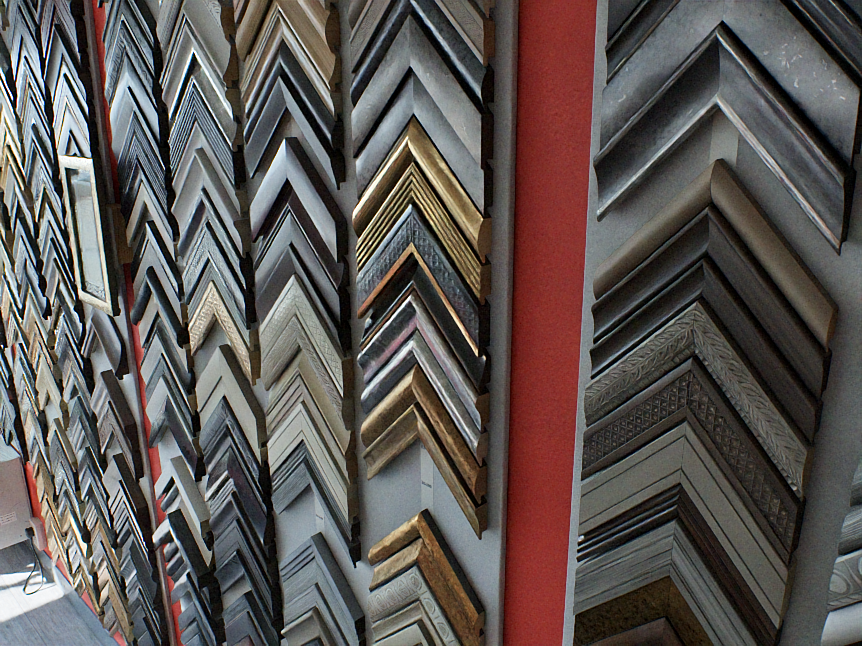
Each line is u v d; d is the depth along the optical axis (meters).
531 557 0.913
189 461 1.526
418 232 0.884
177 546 1.679
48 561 2.885
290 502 1.270
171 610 1.932
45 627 2.634
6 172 2.073
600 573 0.791
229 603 1.608
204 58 1.143
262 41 1.032
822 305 0.573
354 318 1.050
